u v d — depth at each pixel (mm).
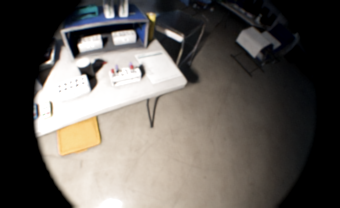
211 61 2308
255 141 1600
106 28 836
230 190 1176
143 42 844
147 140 1248
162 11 3116
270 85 2542
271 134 1757
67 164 910
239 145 1499
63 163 901
